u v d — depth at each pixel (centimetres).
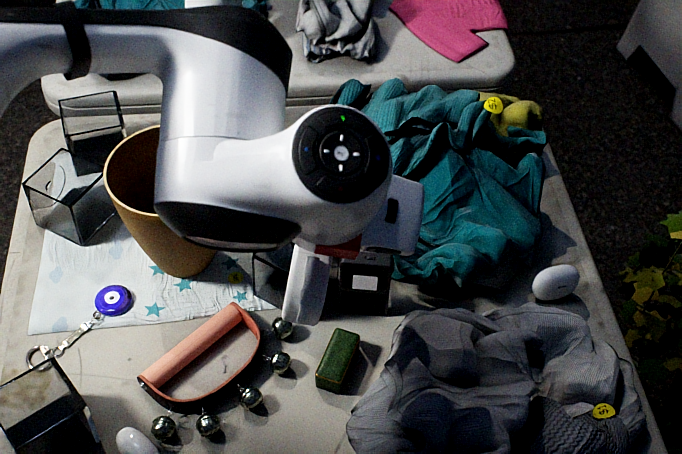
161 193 62.9
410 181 75.2
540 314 95.2
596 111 225.3
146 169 105.7
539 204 111.3
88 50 61.1
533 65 237.4
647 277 123.8
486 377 84.7
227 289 107.0
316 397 97.5
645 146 217.0
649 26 228.1
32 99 222.0
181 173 61.8
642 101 228.6
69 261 109.2
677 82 219.9
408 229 74.5
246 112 62.8
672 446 124.3
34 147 122.9
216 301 105.7
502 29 145.1
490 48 141.3
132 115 128.1
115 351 100.7
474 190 107.4
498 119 122.0
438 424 80.5
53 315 103.7
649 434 95.6
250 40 63.6
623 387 95.8
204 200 61.3
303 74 135.5
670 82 222.3
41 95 223.1
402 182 74.9
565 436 81.1
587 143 217.1
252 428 94.7
